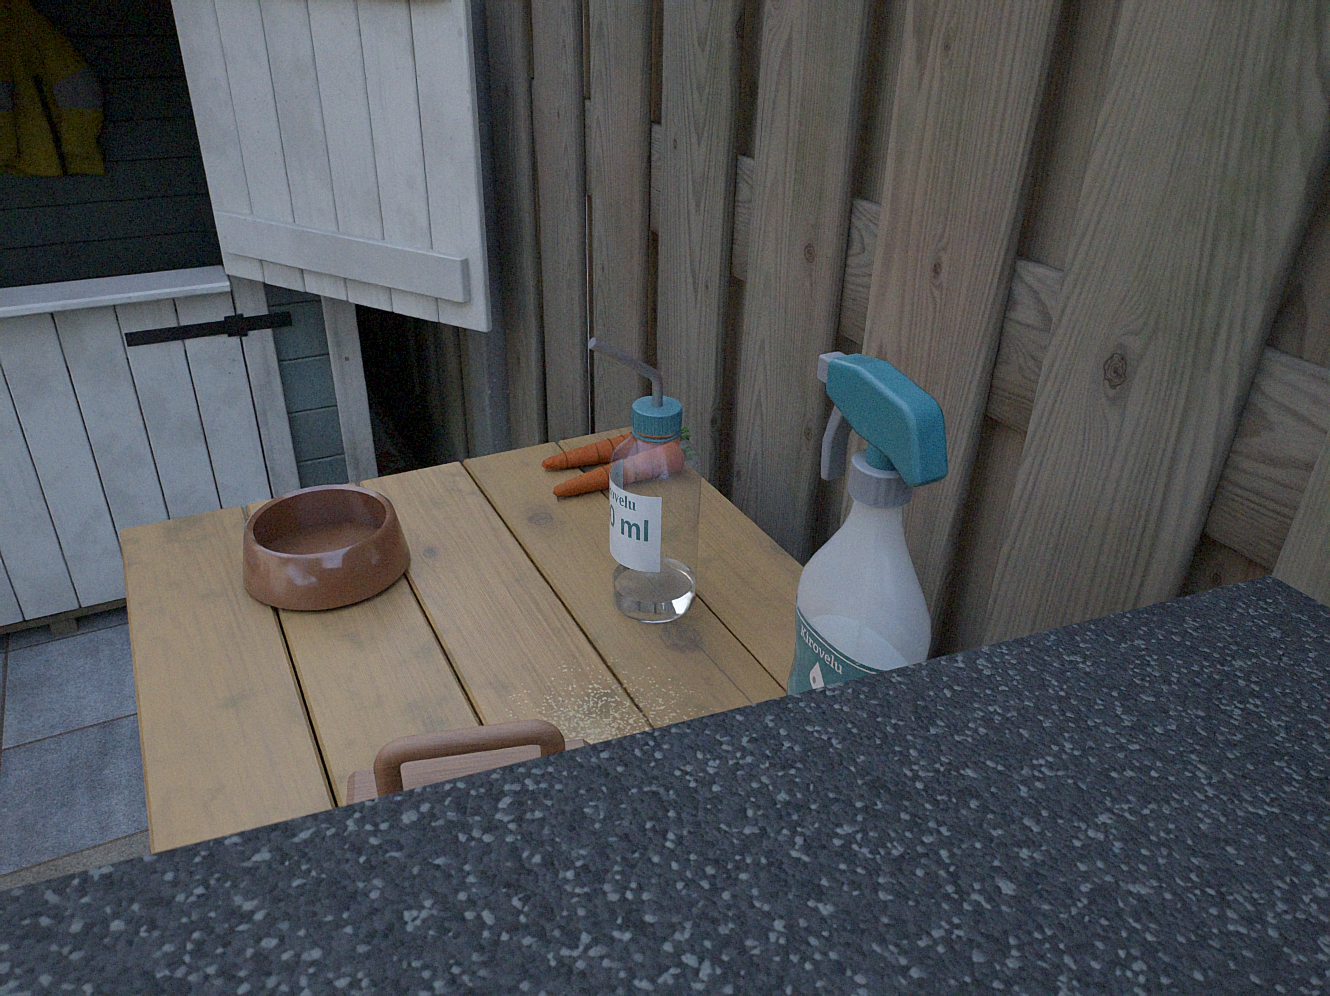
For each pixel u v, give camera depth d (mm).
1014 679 412
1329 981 294
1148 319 603
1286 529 571
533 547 862
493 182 1659
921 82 728
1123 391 630
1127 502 645
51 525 1864
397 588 805
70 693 1850
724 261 1042
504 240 1634
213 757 638
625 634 760
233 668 714
